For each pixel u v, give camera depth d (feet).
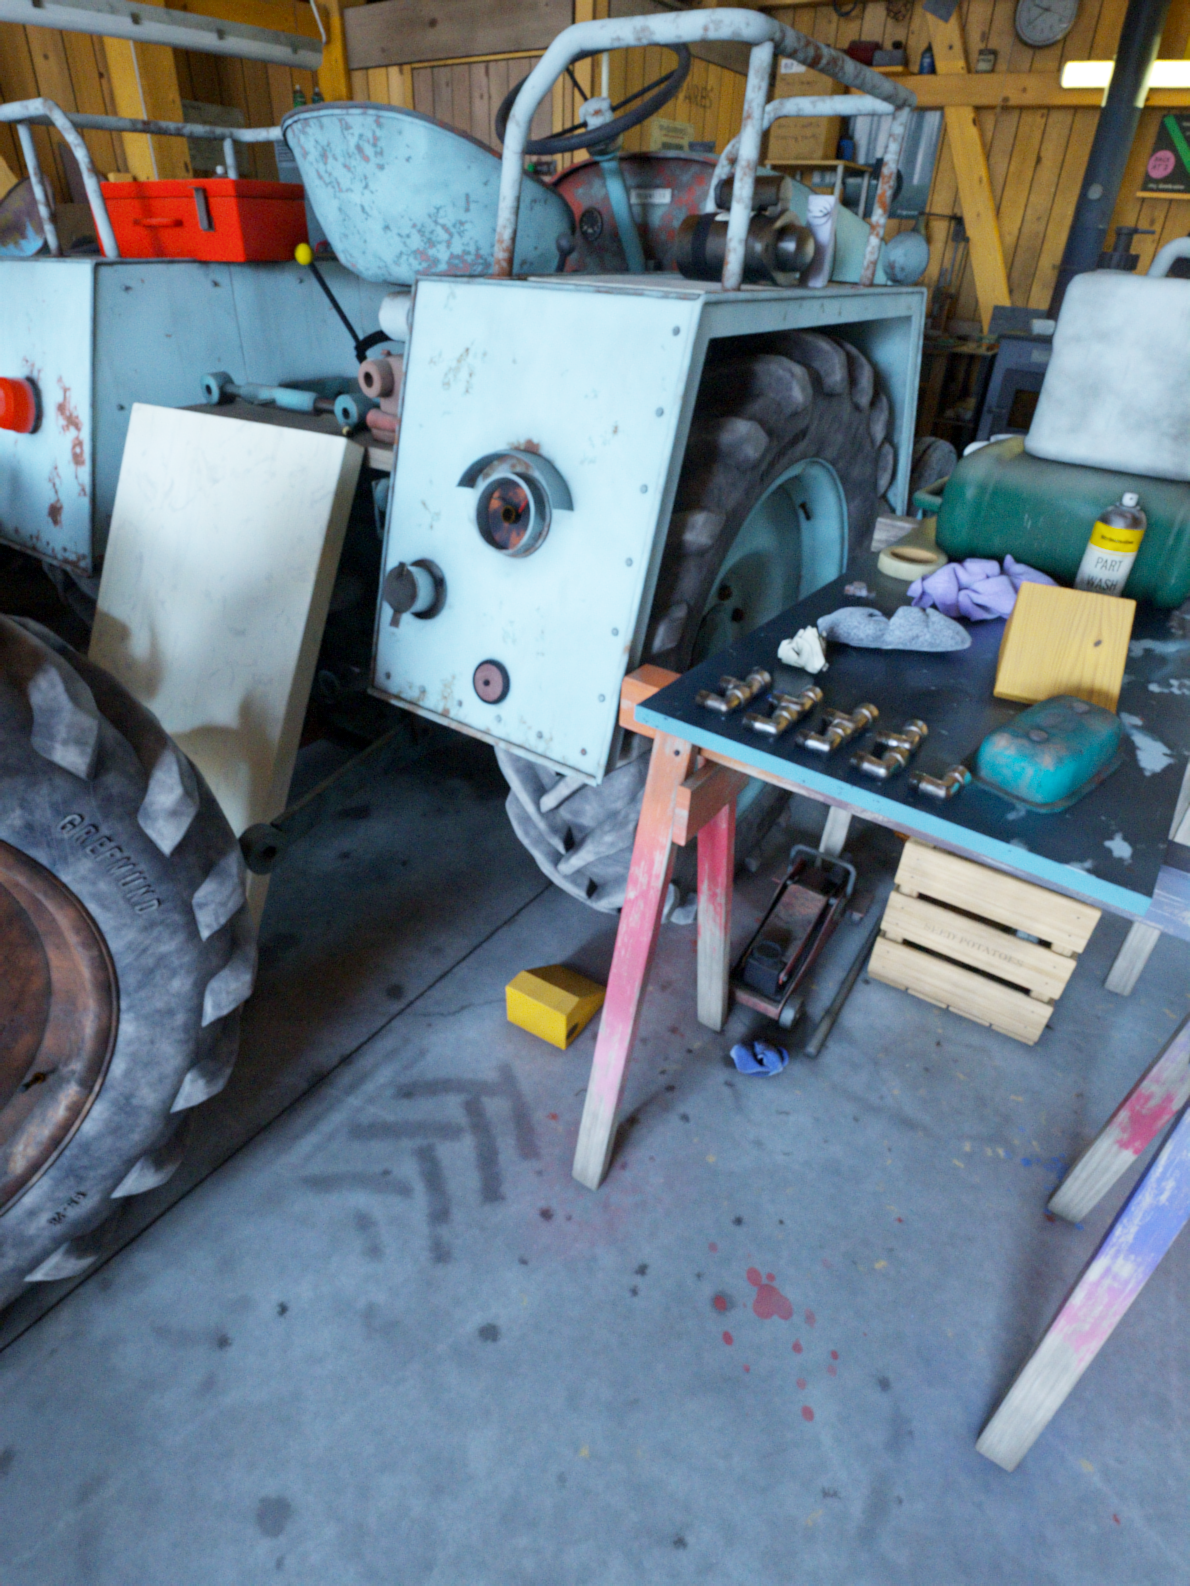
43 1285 3.850
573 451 3.484
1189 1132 2.628
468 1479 3.309
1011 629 3.374
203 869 3.370
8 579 11.430
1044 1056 5.200
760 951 5.307
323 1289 3.909
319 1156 4.482
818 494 5.395
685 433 3.324
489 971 5.659
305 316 6.328
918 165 15.436
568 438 3.484
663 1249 4.133
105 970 3.307
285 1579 3.014
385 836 6.859
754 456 3.903
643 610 3.542
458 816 7.126
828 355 4.325
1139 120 13.381
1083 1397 3.608
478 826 7.018
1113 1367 3.711
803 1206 4.342
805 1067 5.085
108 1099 3.518
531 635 3.787
